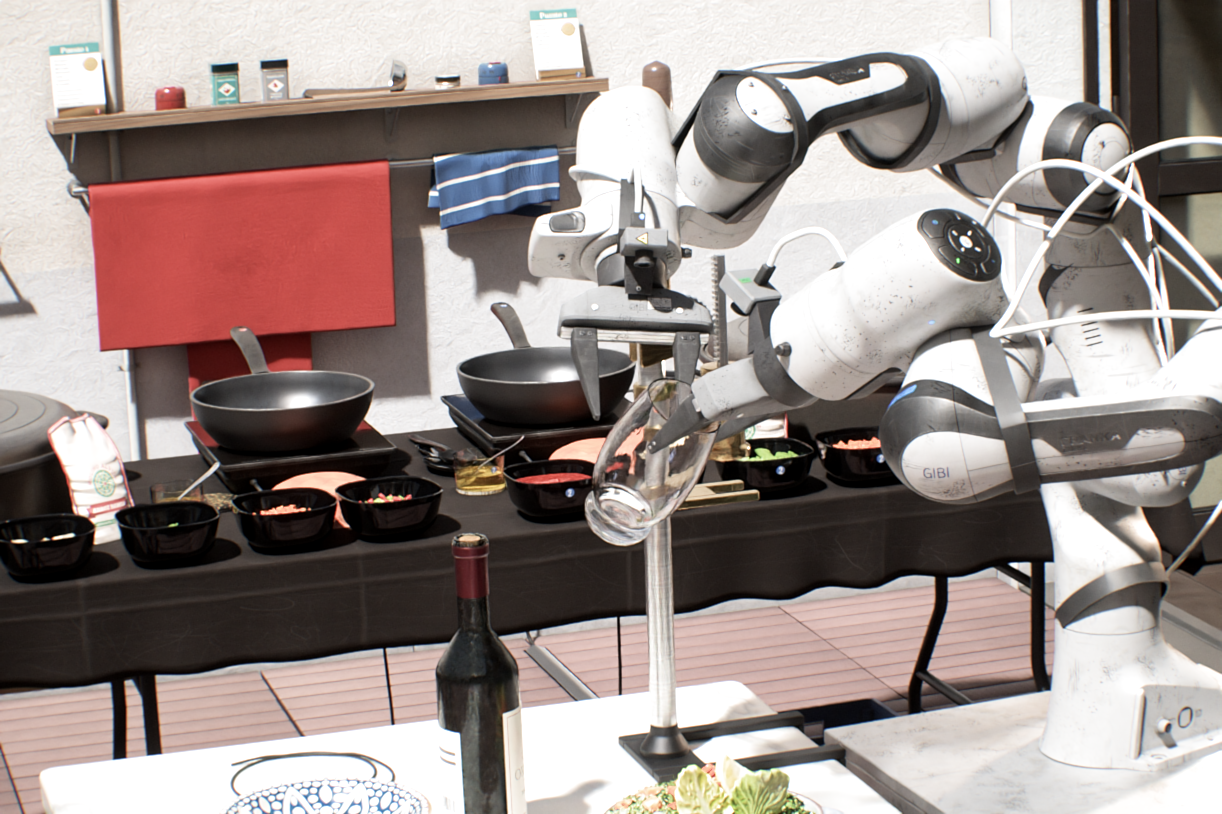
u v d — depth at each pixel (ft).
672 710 9.168
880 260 6.959
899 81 8.476
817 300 7.122
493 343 20.466
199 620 13.849
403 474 15.588
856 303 7.013
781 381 7.286
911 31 20.990
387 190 19.735
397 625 14.172
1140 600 9.540
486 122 20.134
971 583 21.880
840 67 8.388
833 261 21.147
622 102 8.334
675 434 7.451
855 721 17.707
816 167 20.963
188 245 19.363
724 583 14.700
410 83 19.911
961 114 8.731
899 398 6.905
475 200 19.947
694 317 8.026
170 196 19.272
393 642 14.184
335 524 14.521
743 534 14.651
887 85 8.434
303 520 13.951
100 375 19.634
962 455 6.819
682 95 20.540
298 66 19.644
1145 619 9.567
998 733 10.003
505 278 20.398
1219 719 9.806
